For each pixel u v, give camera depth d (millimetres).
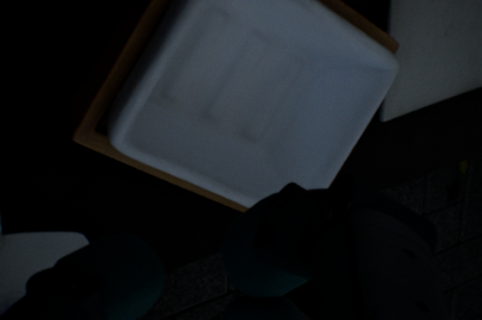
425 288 142
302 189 198
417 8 464
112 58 354
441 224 1910
